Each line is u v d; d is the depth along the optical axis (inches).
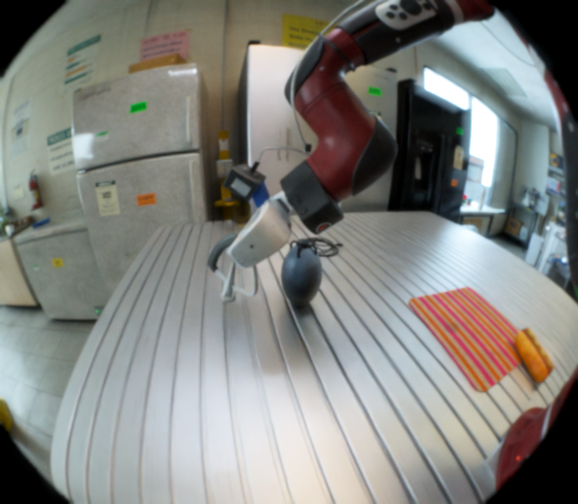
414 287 20.57
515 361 9.49
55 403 27.50
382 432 8.52
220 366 12.97
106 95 29.17
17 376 26.43
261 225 10.70
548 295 15.17
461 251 28.40
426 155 52.29
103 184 36.90
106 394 9.52
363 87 38.55
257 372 13.18
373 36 7.11
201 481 6.29
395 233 34.62
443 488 4.29
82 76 41.50
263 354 14.04
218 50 52.41
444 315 16.09
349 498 5.48
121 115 32.20
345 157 10.44
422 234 34.82
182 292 20.07
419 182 57.29
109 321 15.55
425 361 12.37
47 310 49.84
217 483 6.33
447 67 65.74
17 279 46.42
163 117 34.98
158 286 21.55
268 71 34.07
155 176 39.54
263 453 8.03
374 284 21.39
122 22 36.19
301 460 7.66
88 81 43.53
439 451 6.46
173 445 8.11
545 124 60.09
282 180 12.58
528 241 105.34
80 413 7.60
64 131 48.16
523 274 20.87
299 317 17.40
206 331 15.76
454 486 3.96
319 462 7.62
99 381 10.20
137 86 30.55
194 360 13.22
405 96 43.35
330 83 9.06
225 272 23.58
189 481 6.16
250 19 48.68
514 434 4.16
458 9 3.94
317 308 18.37
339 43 7.81
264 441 8.64
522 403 6.11
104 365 11.47
